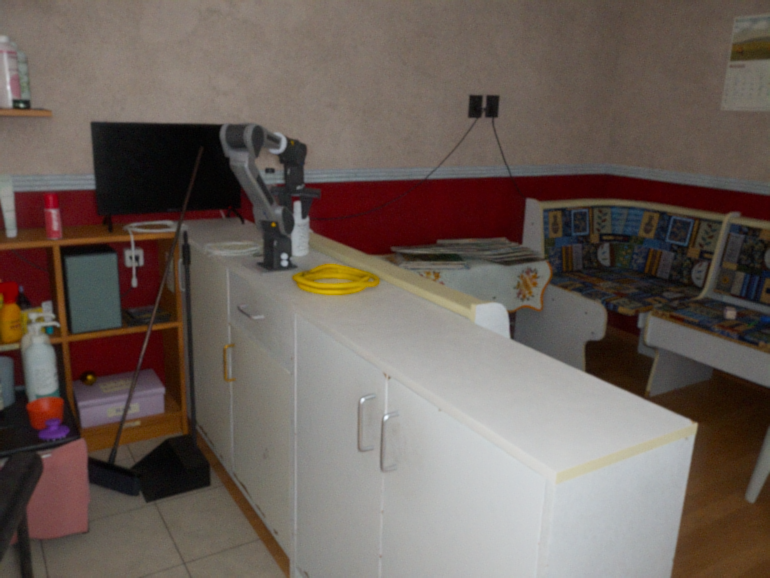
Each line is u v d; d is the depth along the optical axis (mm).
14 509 992
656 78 3510
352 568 1468
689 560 1962
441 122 3180
